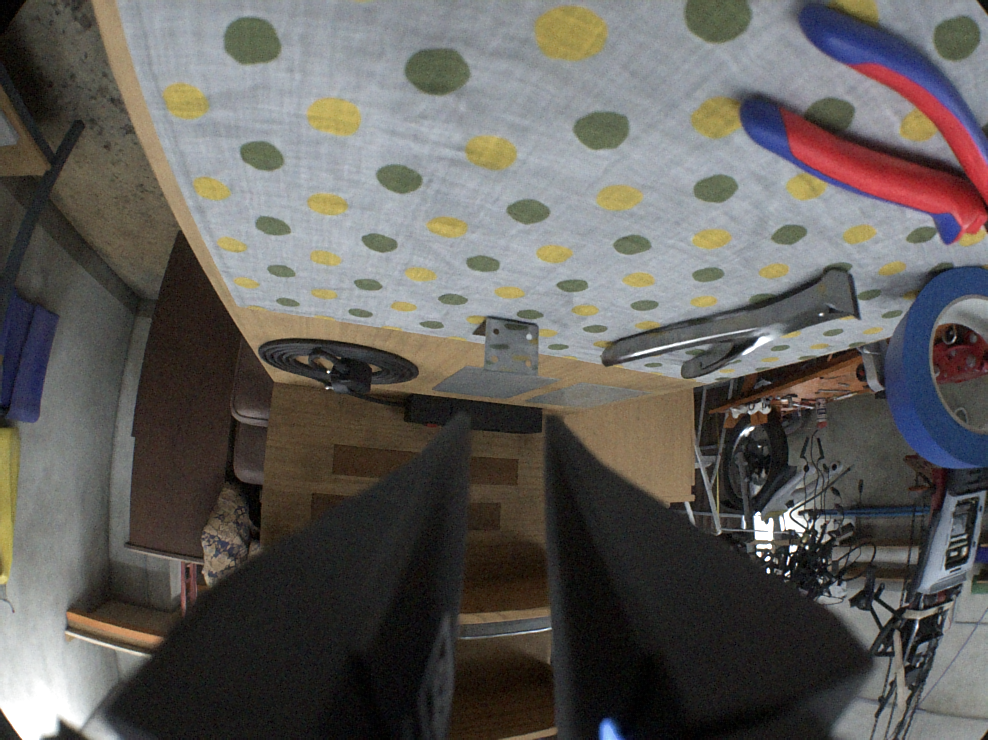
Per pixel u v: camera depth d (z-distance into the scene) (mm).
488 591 614
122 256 1756
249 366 1258
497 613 517
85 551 1644
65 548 1424
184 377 1359
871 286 195
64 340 1477
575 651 55
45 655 971
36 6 320
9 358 976
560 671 65
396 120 123
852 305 179
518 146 135
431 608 55
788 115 93
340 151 136
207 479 1330
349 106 115
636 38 86
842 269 185
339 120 121
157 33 69
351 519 50
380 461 660
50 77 564
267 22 78
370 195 165
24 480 1123
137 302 2335
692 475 1566
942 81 51
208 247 200
